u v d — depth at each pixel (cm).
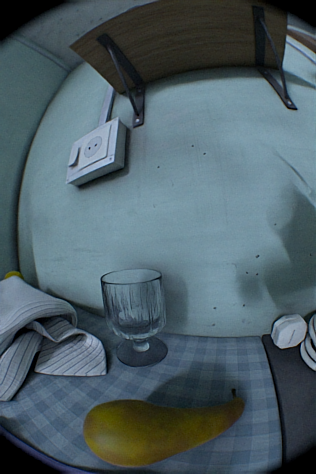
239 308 18.6
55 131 38.7
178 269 21.8
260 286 17.6
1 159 35.7
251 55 10.8
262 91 15.1
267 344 14.2
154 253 23.1
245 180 18.2
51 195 35.1
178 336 20.7
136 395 9.0
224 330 19.3
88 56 11.3
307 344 9.4
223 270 19.5
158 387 10.4
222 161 19.2
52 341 14.5
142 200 23.8
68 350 14.0
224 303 19.4
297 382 5.7
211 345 17.3
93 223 27.8
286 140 15.1
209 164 19.9
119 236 25.4
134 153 24.4
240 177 18.4
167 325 22.6
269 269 17.2
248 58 12.0
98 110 29.3
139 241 24.0
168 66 18.6
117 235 25.5
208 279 20.3
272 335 14.2
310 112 11.7
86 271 28.8
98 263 27.4
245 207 18.3
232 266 19.1
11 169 43.5
